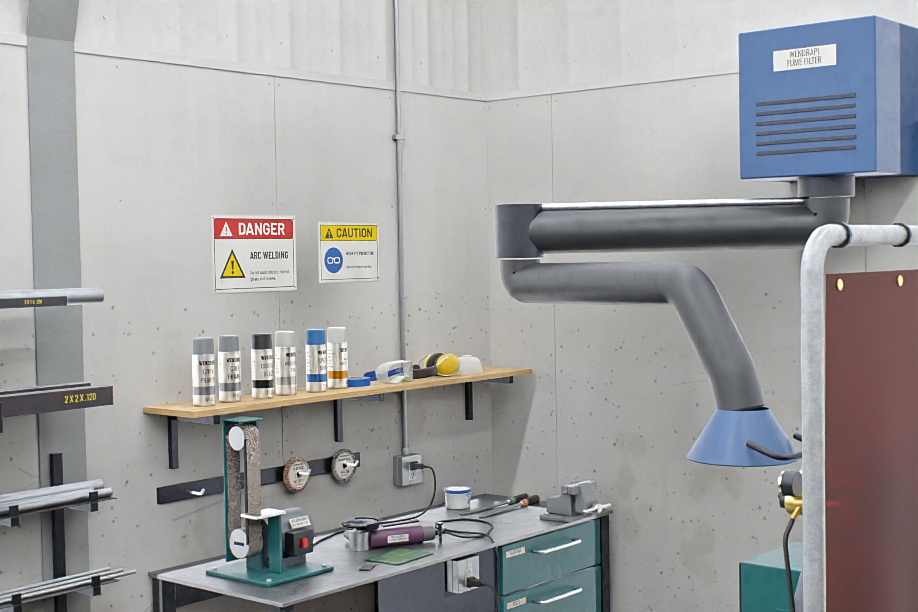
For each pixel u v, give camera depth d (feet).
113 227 12.752
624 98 15.674
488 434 17.134
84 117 12.494
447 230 16.479
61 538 12.254
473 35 16.839
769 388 14.615
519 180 16.727
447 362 15.570
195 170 13.494
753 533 14.812
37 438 12.150
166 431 13.251
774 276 14.522
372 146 15.450
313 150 14.737
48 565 12.222
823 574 5.547
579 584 15.347
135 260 12.948
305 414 14.685
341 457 14.957
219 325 13.751
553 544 14.952
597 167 15.960
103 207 12.664
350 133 15.174
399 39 15.790
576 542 15.067
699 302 11.945
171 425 13.226
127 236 12.875
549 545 14.895
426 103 16.158
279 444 14.398
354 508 15.284
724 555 15.059
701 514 15.230
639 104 15.544
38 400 11.126
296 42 14.542
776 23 14.396
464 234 16.728
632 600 15.887
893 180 13.620
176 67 13.300
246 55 14.003
